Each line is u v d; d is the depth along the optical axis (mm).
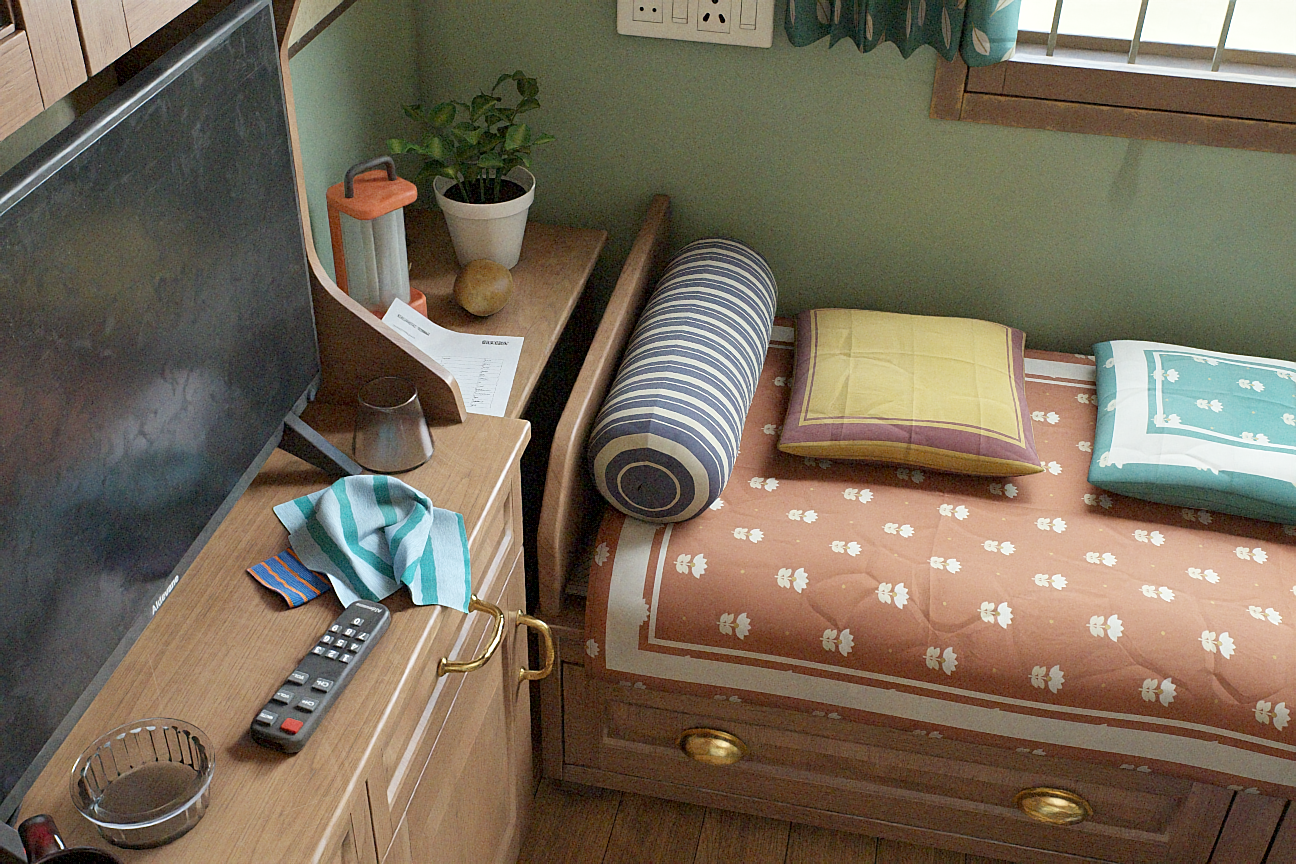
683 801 2035
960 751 1862
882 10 2015
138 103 1121
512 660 1723
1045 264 2241
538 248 2216
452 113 2067
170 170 1182
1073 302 2268
